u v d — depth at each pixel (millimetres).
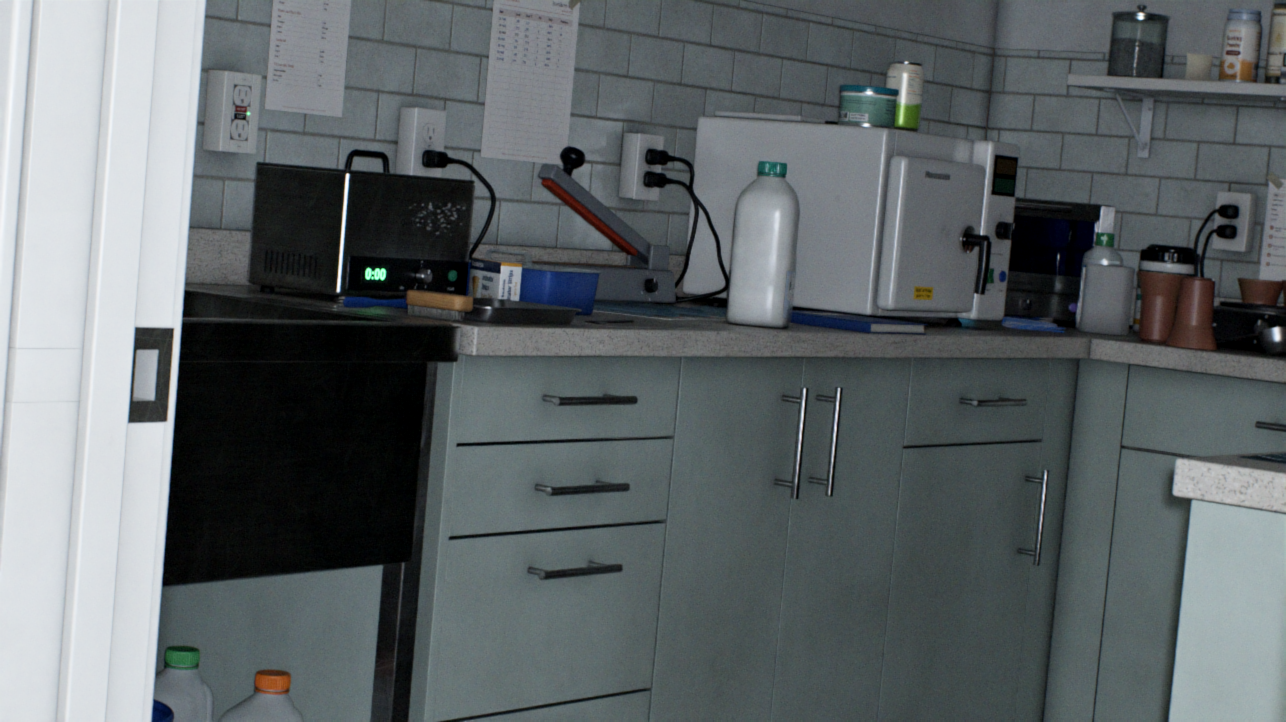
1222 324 4610
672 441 3680
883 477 4136
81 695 1576
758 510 3869
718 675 3835
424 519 3283
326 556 3127
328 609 3431
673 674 3746
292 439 3059
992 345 4282
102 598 1581
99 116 1550
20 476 1534
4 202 1509
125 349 1573
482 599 3390
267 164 3608
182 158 1606
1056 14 5285
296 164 3834
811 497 3978
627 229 4177
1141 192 5167
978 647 4440
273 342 3009
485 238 4186
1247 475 2203
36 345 1532
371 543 3187
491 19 4138
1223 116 5057
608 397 3485
